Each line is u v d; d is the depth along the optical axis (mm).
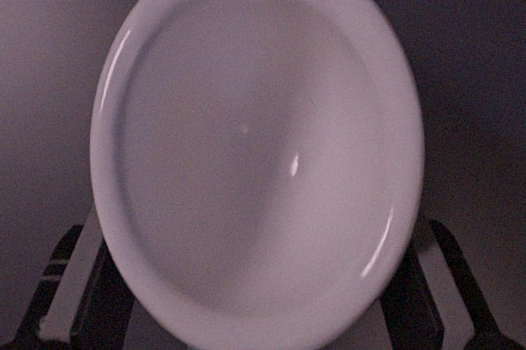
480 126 134
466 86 134
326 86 118
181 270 101
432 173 136
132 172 97
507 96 133
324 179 124
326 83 117
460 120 135
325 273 101
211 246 117
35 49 144
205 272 107
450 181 136
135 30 89
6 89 146
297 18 102
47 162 146
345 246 102
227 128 131
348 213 110
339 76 110
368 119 101
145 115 102
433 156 136
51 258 100
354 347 142
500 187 135
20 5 144
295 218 126
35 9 143
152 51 92
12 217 149
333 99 118
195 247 113
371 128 100
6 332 152
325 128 124
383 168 91
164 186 113
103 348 93
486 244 136
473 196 136
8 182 148
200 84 120
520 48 132
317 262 108
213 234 121
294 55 118
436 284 87
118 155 92
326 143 124
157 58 96
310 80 121
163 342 147
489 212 136
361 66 91
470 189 136
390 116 87
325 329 89
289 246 121
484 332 78
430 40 134
